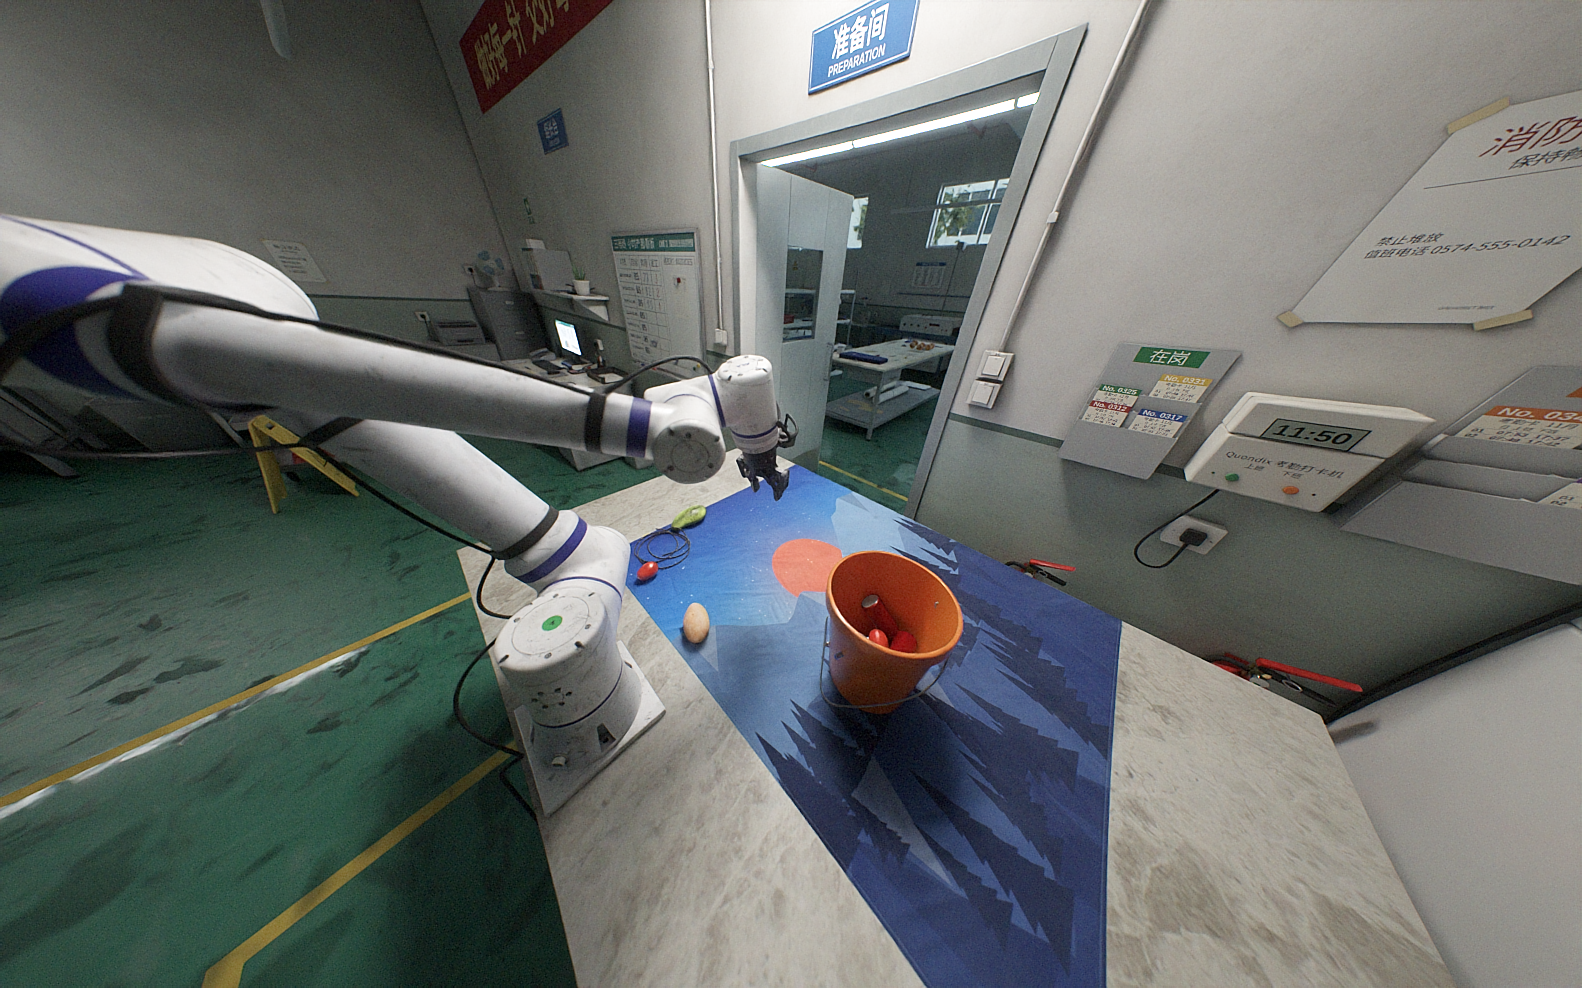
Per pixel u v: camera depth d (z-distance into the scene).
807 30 1.254
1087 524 1.183
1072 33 0.878
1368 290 0.755
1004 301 1.123
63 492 2.594
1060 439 1.149
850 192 7.397
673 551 1.132
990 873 0.565
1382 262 0.739
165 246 0.405
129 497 2.568
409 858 1.110
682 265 2.112
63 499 2.531
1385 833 0.810
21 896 1.106
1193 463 0.936
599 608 0.599
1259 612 1.005
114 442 3.116
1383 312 0.754
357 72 3.229
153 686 1.532
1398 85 0.691
